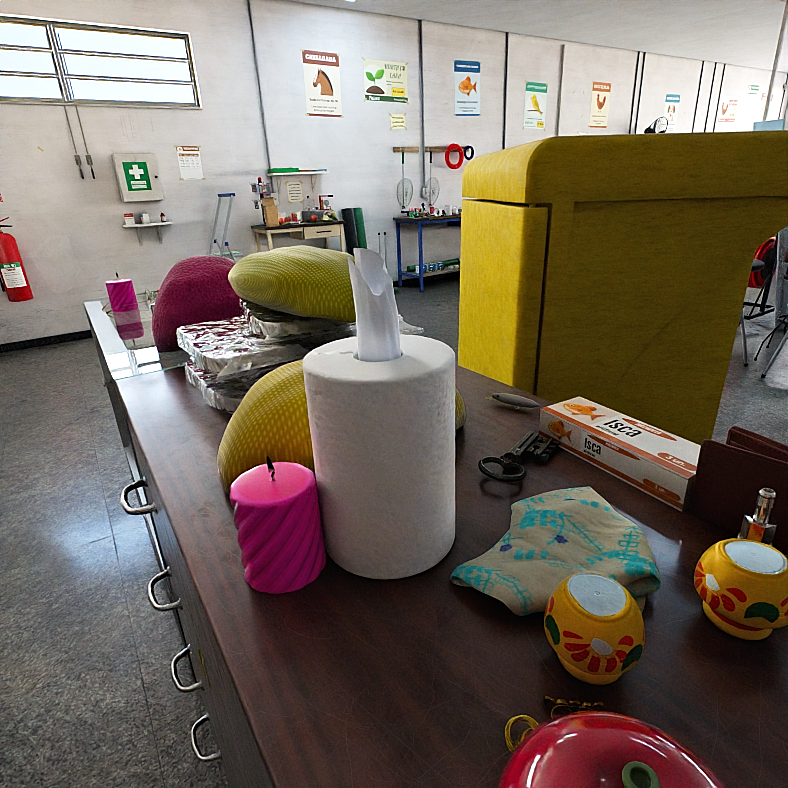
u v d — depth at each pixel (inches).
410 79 232.23
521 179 44.21
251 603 16.65
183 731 49.44
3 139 163.47
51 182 173.22
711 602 14.40
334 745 12.28
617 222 44.95
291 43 200.98
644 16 237.77
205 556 18.91
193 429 29.22
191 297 41.47
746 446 18.97
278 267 30.64
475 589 16.76
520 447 24.55
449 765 11.74
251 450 21.32
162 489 23.38
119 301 60.22
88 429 115.70
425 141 245.61
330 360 16.44
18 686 54.90
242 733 16.77
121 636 60.52
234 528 20.41
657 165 42.76
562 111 286.75
